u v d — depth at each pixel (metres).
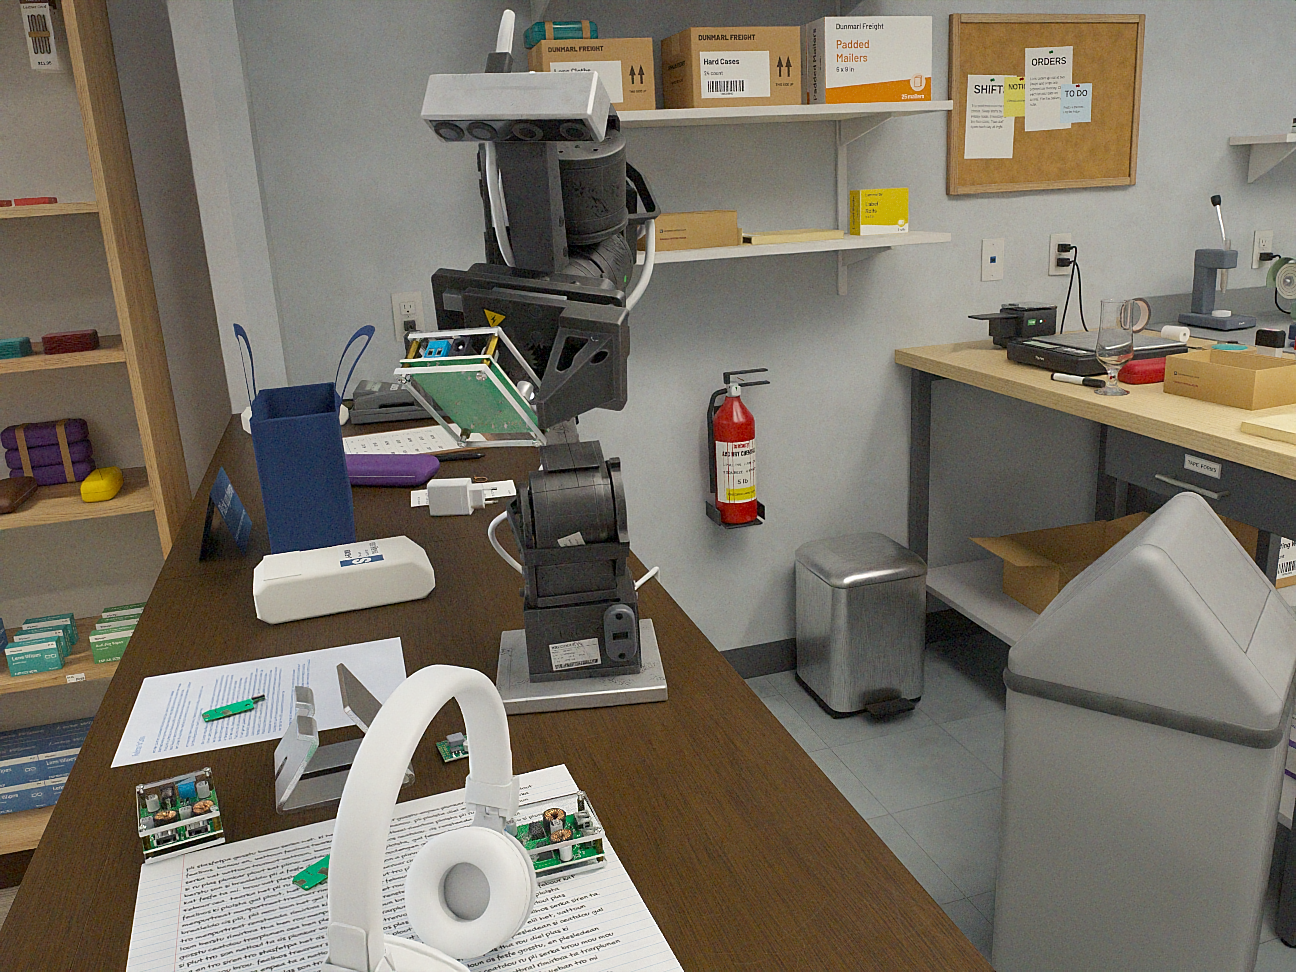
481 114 0.506
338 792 0.758
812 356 2.773
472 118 0.508
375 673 0.957
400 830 0.717
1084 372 2.320
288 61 2.238
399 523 1.395
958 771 2.447
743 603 2.902
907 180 2.724
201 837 0.702
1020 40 2.699
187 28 1.995
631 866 0.666
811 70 2.406
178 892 0.662
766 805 0.723
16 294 2.183
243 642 1.041
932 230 2.781
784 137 2.600
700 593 2.855
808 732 2.659
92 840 0.722
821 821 0.702
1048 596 2.623
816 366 2.783
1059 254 2.907
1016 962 1.701
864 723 2.687
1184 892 1.500
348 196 2.342
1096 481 3.151
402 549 1.138
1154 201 2.961
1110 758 1.517
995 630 2.611
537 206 0.542
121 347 2.031
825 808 0.716
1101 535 2.864
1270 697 1.380
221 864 0.688
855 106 2.320
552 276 0.555
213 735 0.859
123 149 2.108
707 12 2.468
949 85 2.679
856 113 2.364
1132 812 1.517
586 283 0.548
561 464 0.851
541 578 0.873
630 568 1.186
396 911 0.635
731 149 2.569
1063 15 2.708
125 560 2.383
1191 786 1.455
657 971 0.575
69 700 2.424
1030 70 2.727
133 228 2.113
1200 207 3.012
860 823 0.697
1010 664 1.582
